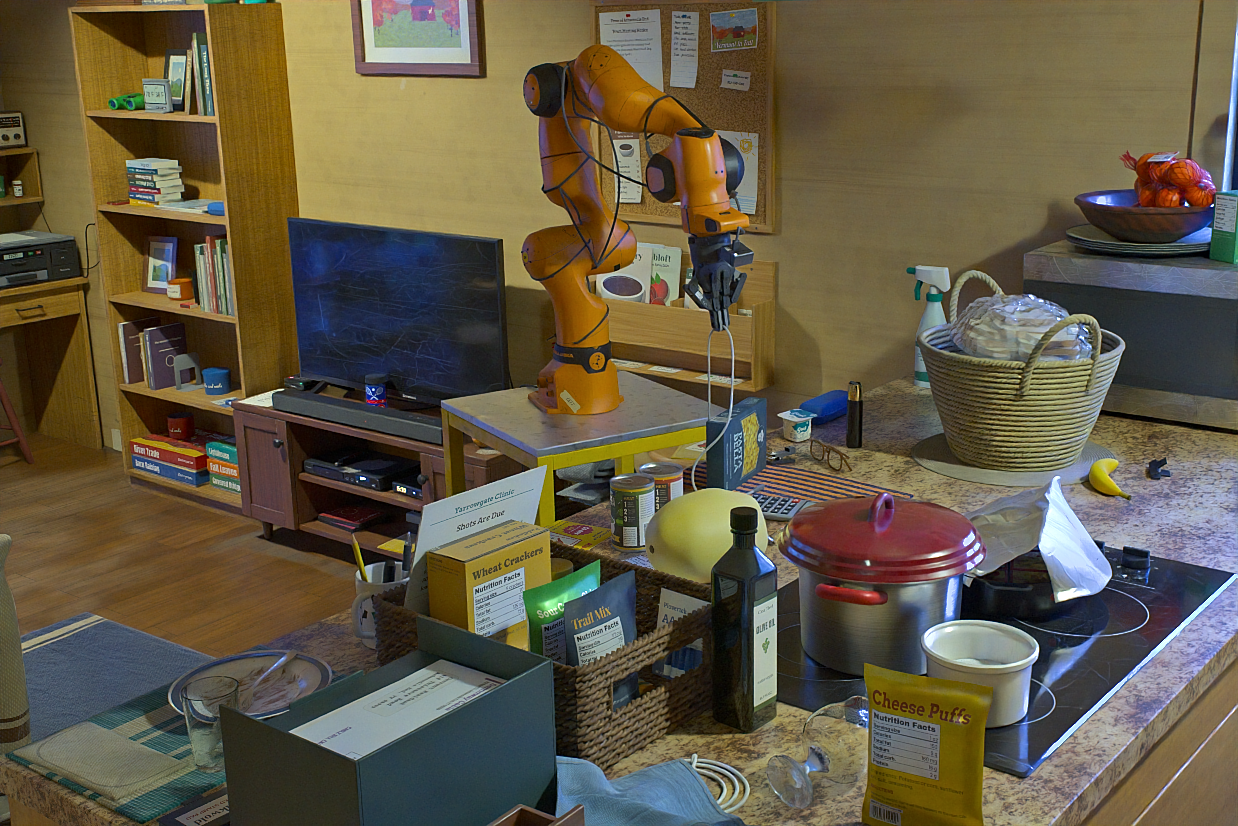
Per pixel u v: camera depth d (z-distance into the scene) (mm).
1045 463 2746
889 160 3775
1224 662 2039
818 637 1964
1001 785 1677
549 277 3003
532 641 1764
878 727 1552
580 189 3012
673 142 2617
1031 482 2698
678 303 4216
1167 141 3338
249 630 4451
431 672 1613
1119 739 1775
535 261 2989
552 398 3144
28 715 3548
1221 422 2969
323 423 4797
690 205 2605
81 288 6174
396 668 1633
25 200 6173
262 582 4822
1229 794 2255
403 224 4943
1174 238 3076
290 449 4957
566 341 3079
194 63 5012
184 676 1952
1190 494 2627
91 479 5939
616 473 3505
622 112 2787
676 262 4230
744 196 4060
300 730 1494
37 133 6187
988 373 2667
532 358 4709
